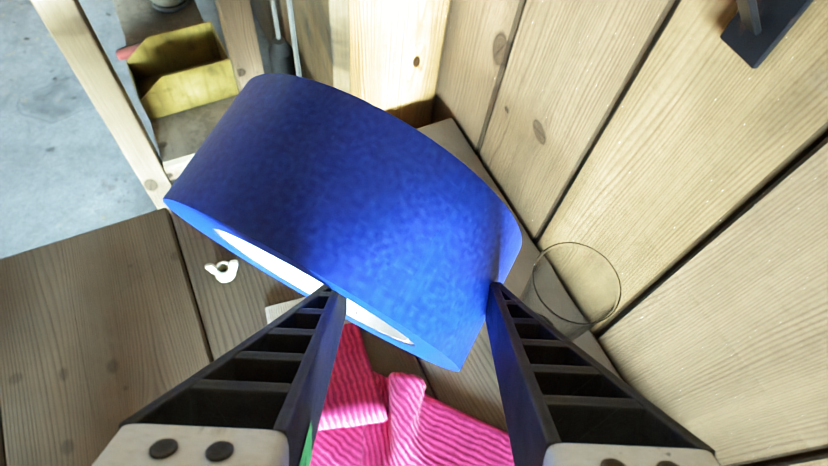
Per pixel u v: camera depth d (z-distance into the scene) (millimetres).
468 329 166
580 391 120
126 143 1208
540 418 101
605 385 118
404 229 144
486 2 561
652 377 516
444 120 713
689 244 416
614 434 109
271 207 140
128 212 1570
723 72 340
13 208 1546
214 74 1354
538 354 131
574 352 128
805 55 292
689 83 367
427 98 746
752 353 394
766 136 329
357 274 139
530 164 591
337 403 487
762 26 301
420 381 492
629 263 491
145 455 87
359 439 492
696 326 438
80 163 1643
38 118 1716
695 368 456
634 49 401
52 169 1623
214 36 1438
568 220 559
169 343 532
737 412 428
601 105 455
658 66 386
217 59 1497
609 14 412
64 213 1551
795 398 373
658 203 432
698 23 345
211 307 555
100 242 582
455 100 707
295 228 138
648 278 474
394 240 143
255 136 152
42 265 563
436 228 149
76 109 1747
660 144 409
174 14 1581
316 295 154
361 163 144
